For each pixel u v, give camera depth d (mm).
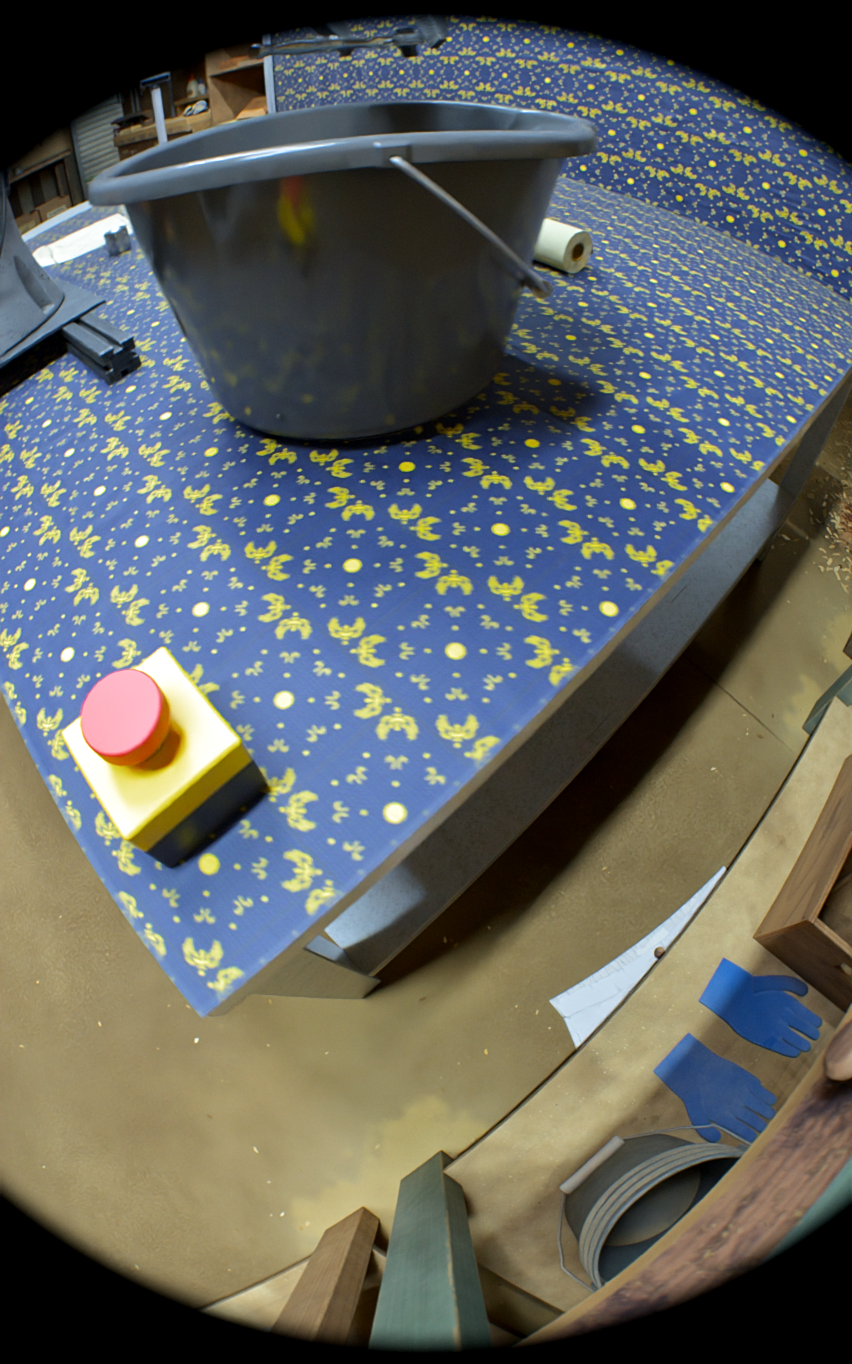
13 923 874
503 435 427
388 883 724
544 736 821
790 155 562
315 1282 410
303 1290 396
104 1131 696
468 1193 588
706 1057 670
